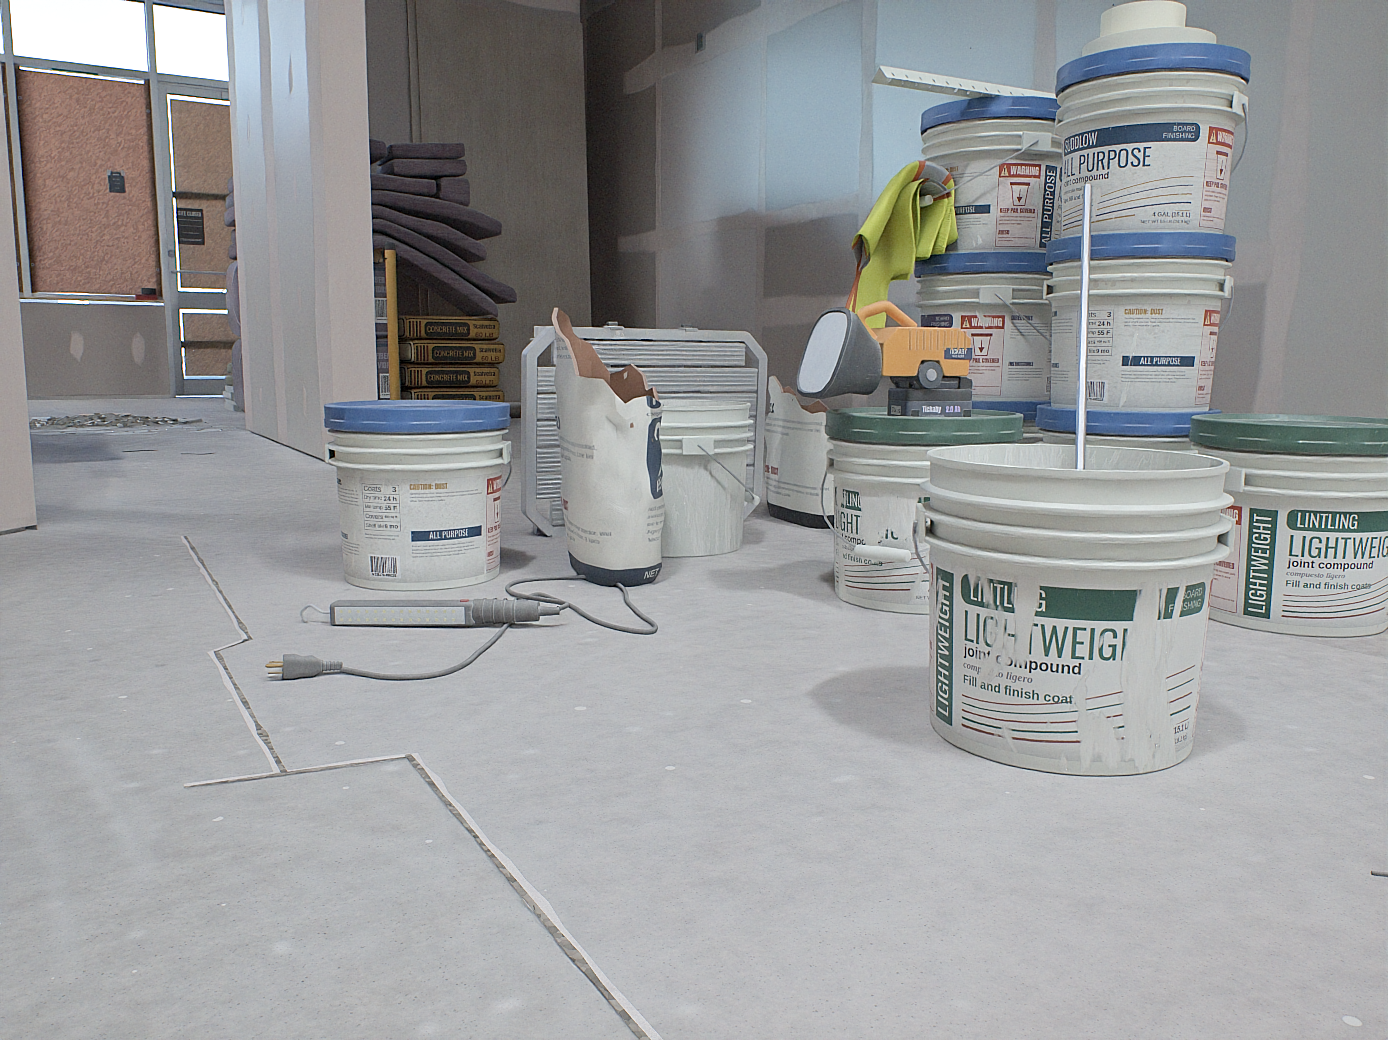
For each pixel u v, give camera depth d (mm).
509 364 7904
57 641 1496
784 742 1130
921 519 1130
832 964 721
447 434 1788
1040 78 4876
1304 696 1298
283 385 4402
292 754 1085
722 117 7105
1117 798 995
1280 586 1578
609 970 711
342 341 3659
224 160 8791
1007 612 1047
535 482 2319
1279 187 3980
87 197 8311
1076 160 1891
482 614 1572
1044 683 1039
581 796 989
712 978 703
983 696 1079
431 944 742
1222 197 1848
